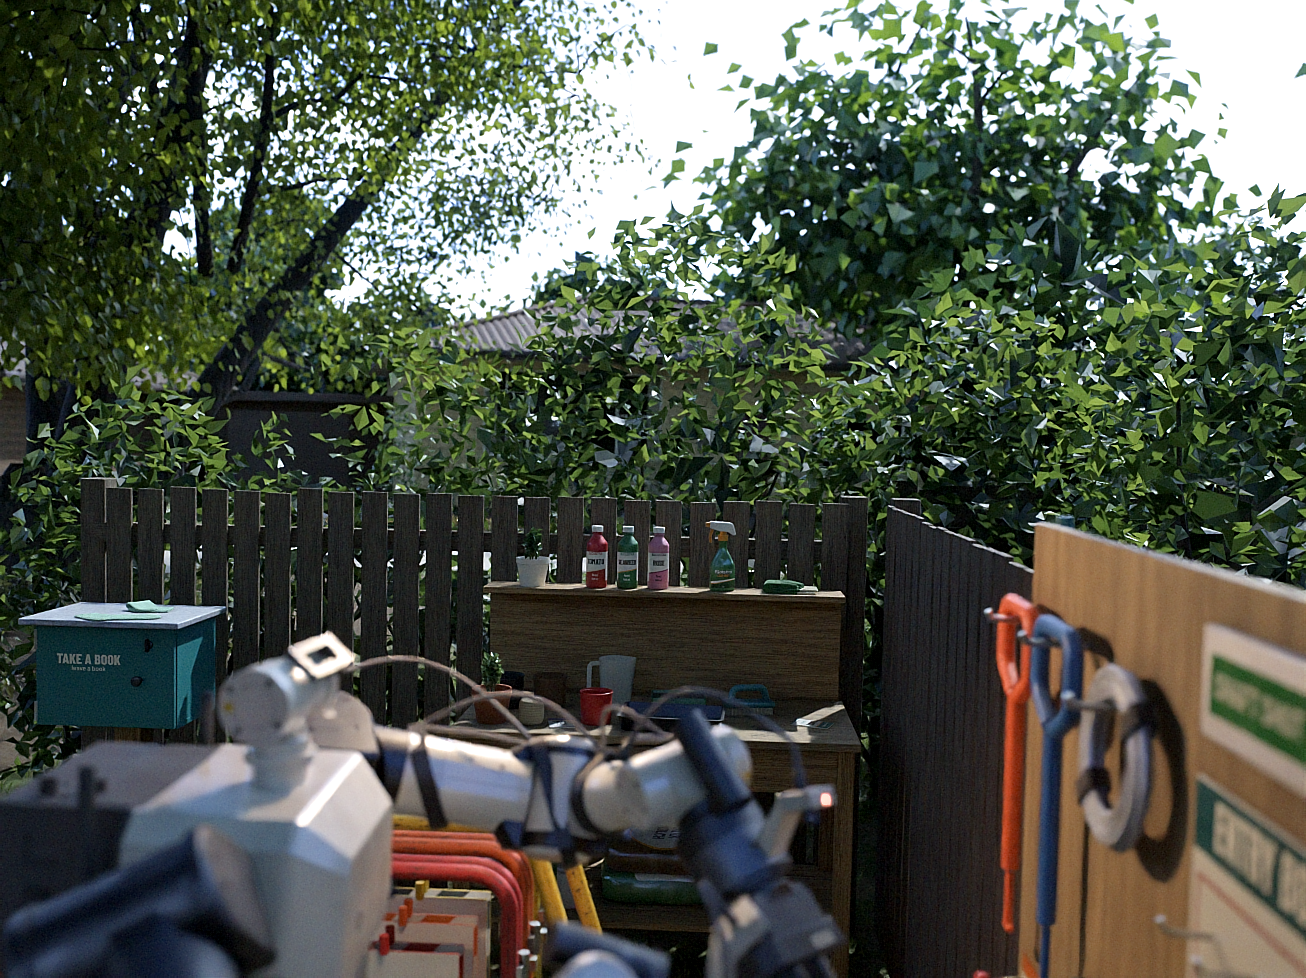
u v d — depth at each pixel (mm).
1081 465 3817
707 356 4872
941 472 4830
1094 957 1282
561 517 4169
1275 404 3386
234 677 1038
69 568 4701
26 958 825
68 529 4759
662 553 3872
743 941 910
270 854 970
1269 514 3267
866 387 4844
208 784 1071
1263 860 881
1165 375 3774
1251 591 926
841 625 4133
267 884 968
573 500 4163
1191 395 3509
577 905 2032
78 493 4860
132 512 4266
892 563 3887
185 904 840
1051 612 1480
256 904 915
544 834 1308
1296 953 828
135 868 863
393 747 1308
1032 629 1422
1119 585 1231
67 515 4791
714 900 913
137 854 968
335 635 4234
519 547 4200
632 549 3874
